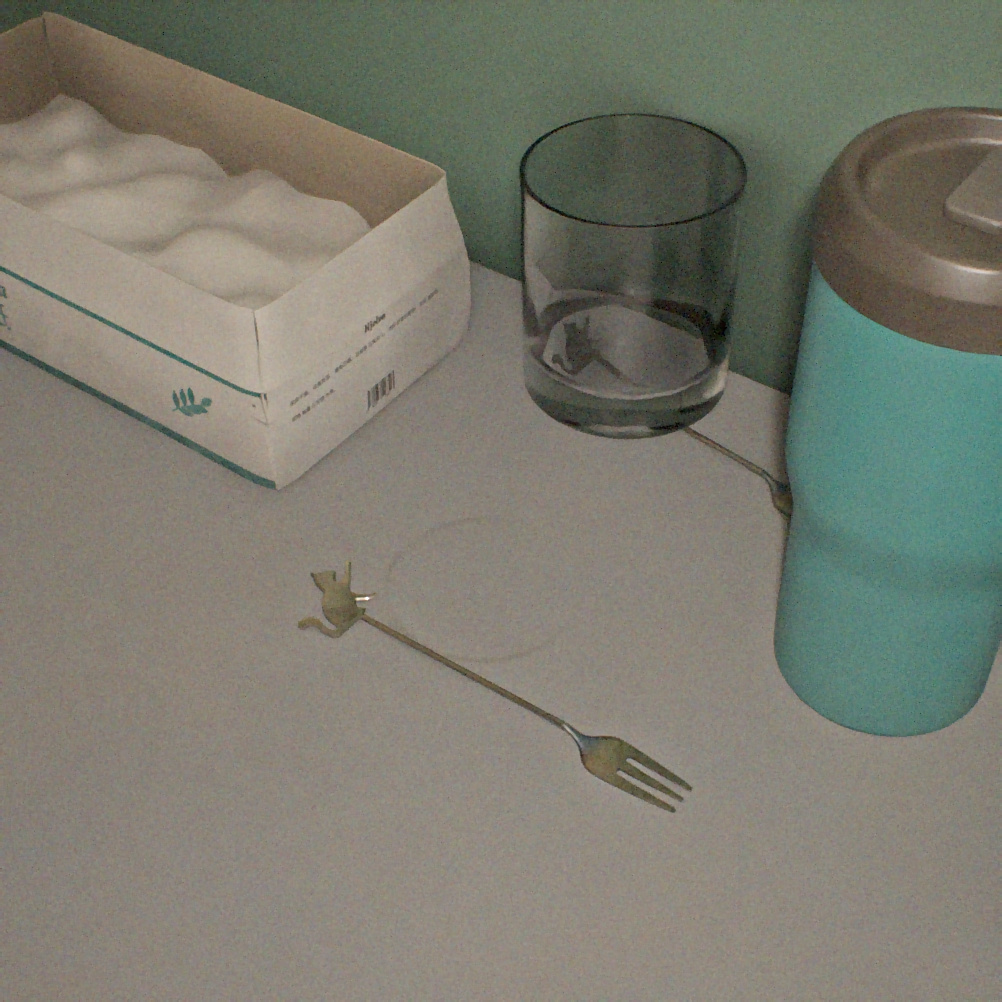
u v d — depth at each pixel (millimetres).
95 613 521
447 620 518
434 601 524
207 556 539
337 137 604
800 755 477
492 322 634
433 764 475
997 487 401
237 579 532
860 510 419
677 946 431
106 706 492
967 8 480
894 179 401
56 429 588
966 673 466
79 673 502
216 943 432
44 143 677
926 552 418
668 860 450
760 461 573
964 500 404
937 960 427
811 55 522
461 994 421
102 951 430
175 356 548
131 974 425
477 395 601
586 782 470
